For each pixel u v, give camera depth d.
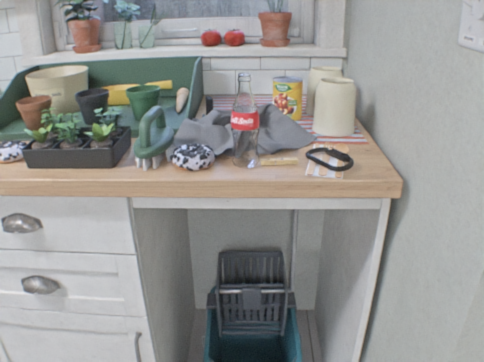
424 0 0.639
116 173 0.762
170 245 1.196
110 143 0.785
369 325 0.986
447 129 0.582
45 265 0.873
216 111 0.932
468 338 0.529
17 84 1.111
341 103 0.887
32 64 1.258
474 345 0.535
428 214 0.654
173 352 1.215
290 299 1.357
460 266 0.537
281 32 1.199
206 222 1.515
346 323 1.074
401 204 0.786
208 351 1.176
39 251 0.859
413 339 0.695
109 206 0.797
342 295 1.138
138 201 0.814
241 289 1.233
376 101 0.951
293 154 0.831
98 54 1.239
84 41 1.228
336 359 1.184
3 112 1.045
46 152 0.766
